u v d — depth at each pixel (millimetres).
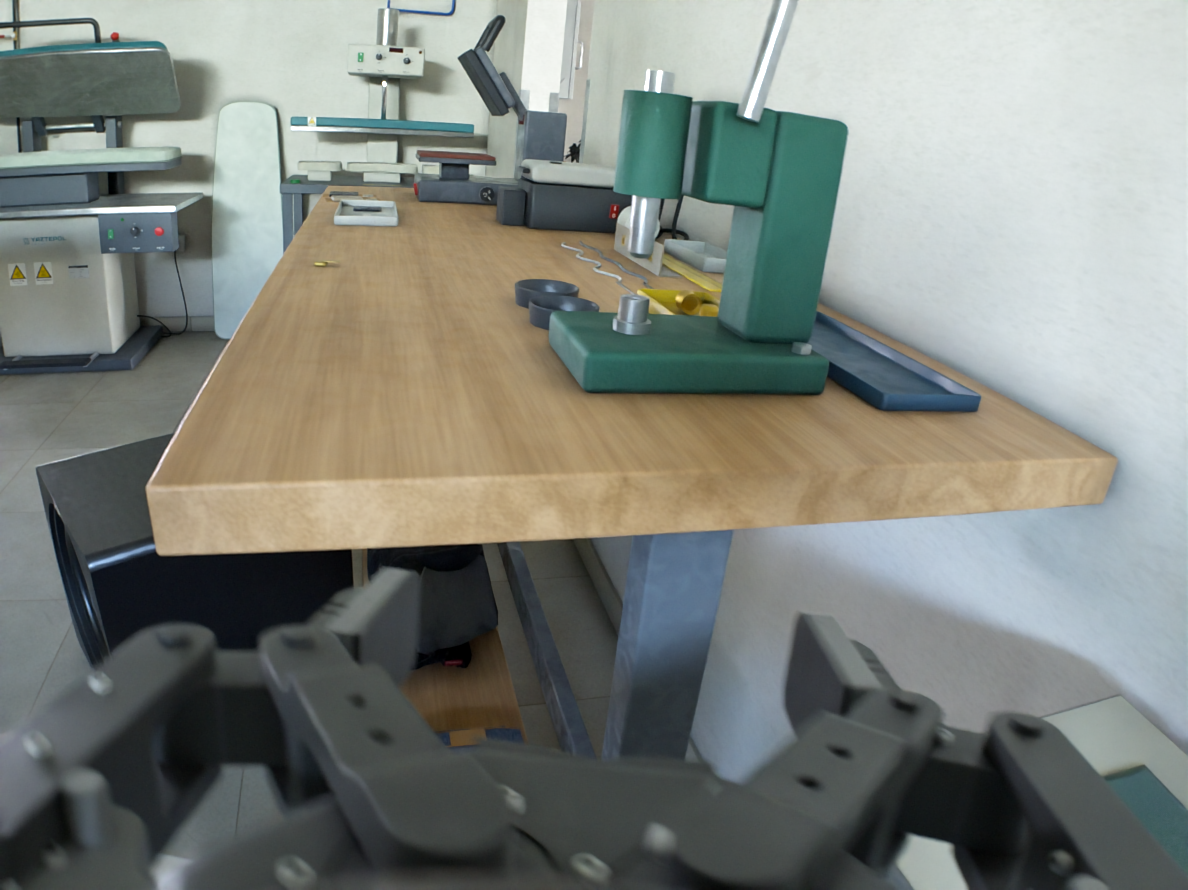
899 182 772
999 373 653
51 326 2915
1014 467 489
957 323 703
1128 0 472
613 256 1068
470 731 1085
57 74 2582
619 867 73
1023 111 596
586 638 1725
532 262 963
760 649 1109
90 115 2809
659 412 500
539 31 2698
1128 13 475
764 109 494
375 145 3326
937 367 694
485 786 71
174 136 3197
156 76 2727
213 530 360
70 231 2784
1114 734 443
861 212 841
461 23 3334
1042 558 608
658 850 67
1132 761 419
